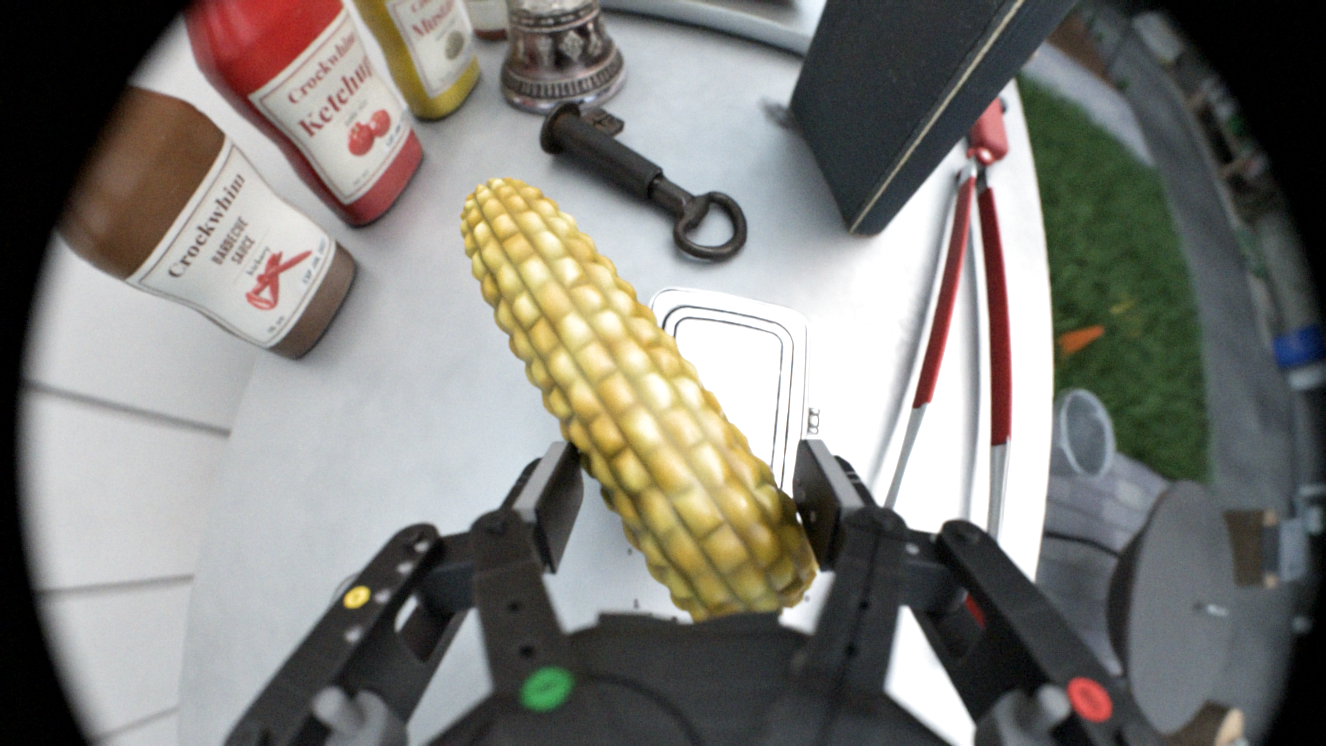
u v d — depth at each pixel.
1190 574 0.706
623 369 0.110
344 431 0.198
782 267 0.234
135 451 0.198
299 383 0.199
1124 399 1.169
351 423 0.199
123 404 0.183
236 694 0.166
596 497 0.205
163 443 0.222
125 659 0.190
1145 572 0.719
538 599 0.059
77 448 0.150
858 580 0.060
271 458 0.191
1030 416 0.236
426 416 0.204
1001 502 0.202
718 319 0.192
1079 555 1.145
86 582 0.160
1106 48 1.976
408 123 0.201
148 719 0.207
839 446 0.220
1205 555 0.724
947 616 0.079
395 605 0.064
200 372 0.245
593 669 0.054
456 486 0.200
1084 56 1.834
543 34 0.191
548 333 0.111
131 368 0.183
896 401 0.227
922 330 0.237
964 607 0.080
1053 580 1.122
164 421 0.223
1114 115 1.707
